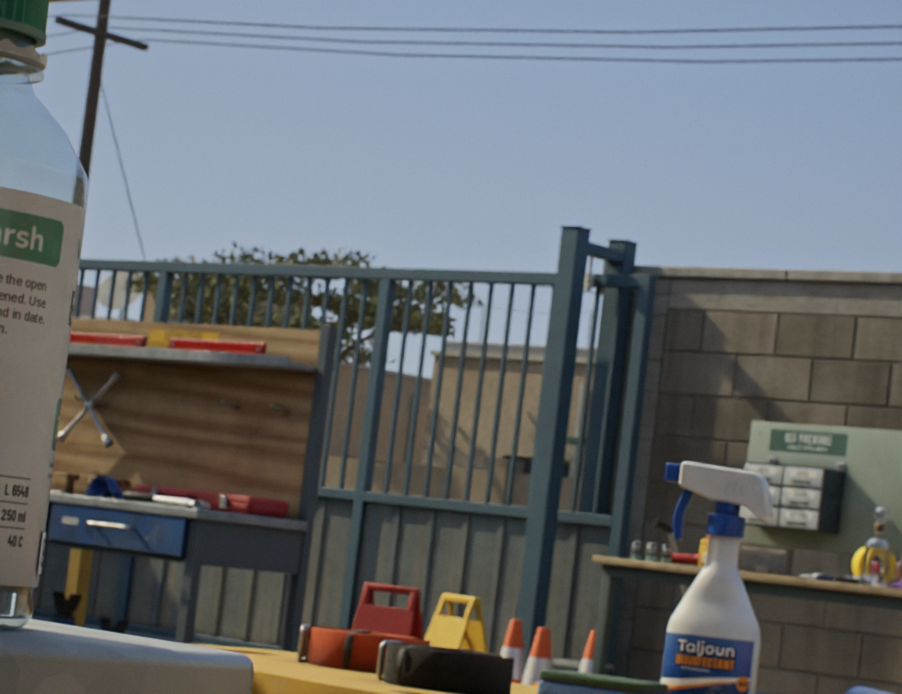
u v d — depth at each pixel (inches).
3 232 22.14
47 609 548.41
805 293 454.76
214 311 529.55
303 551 332.35
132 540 322.84
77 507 329.75
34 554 22.66
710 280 467.50
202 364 347.52
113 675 22.17
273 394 339.62
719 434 461.85
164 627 526.46
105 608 537.69
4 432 22.17
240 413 342.82
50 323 22.58
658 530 467.10
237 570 516.15
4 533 22.21
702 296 468.10
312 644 95.61
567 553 466.92
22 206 22.25
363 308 504.96
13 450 22.25
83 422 361.13
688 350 468.39
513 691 92.91
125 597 533.15
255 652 100.51
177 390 350.62
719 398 462.98
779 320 457.59
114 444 356.72
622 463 460.99
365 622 382.50
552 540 461.05
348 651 94.18
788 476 334.07
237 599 515.08
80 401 362.08
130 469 354.13
